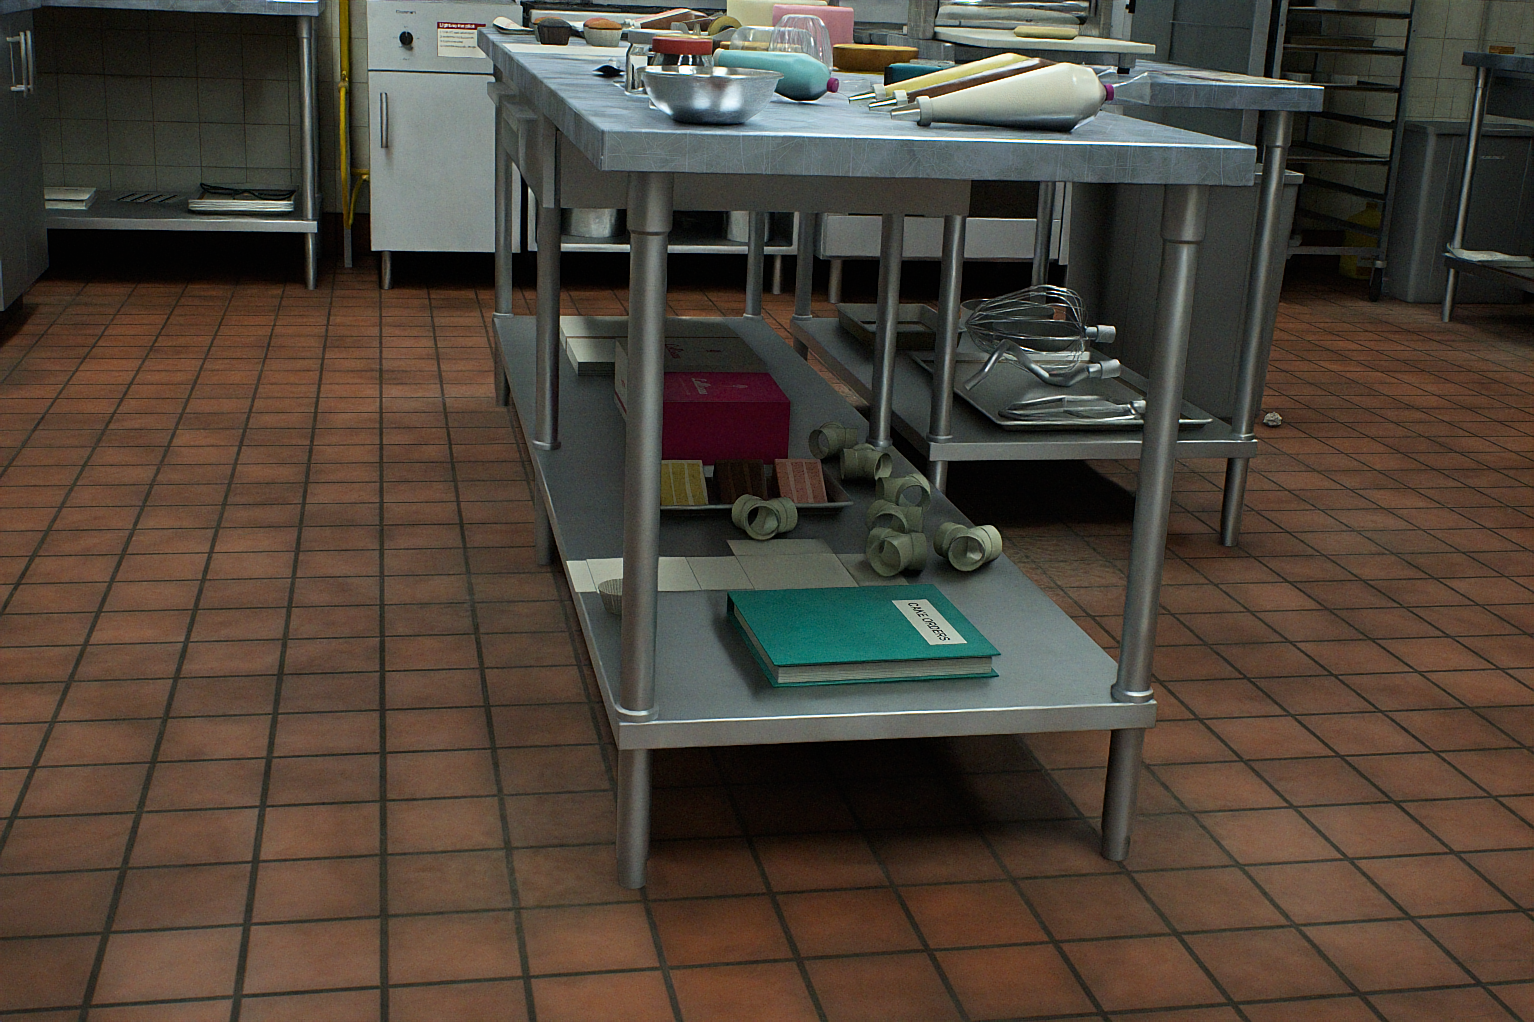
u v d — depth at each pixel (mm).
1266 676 2967
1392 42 7142
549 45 3542
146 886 2147
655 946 2069
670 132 1914
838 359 4143
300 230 5821
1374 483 4166
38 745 2505
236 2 5554
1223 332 4640
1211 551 3609
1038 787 2521
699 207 2756
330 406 4415
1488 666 3058
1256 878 2293
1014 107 2089
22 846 2227
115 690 2699
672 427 3139
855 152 1959
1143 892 2244
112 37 6207
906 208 2822
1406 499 4047
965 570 2714
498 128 4300
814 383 3893
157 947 2018
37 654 2819
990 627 2487
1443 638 3181
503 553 3396
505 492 3780
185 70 6284
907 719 2193
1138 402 3711
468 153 5832
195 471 3825
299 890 2154
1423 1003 2026
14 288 4866
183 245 6442
